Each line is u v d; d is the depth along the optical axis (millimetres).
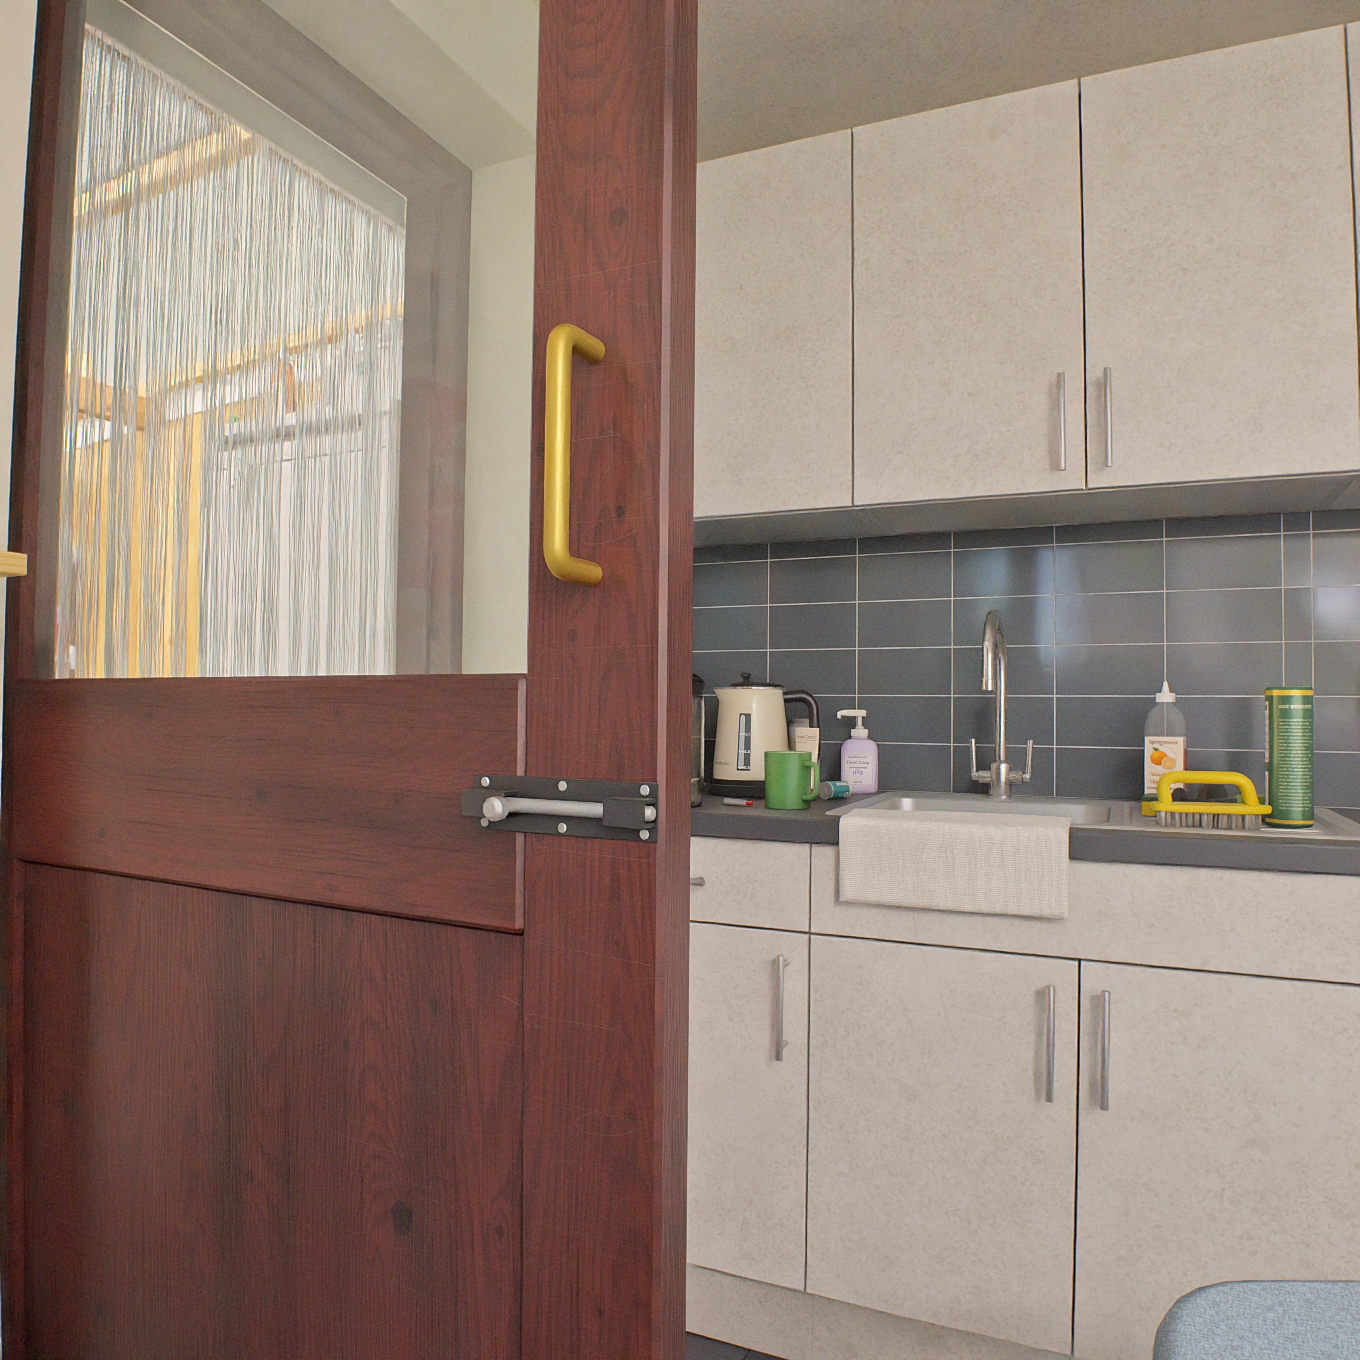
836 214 1920
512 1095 725
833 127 2232
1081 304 1730
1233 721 1904
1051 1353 1505
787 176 1965
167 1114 906
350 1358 794
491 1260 730
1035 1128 1479
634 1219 661
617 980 672
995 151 1797
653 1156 656
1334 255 1569
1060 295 1745
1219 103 1643
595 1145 677
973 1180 1514
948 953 1540
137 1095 927
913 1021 1559
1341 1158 1313
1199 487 1687
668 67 675
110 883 953
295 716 821
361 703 787
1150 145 1688
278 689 831
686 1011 690
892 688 2182
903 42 1934
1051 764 2041
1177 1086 1401
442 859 745
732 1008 1686
